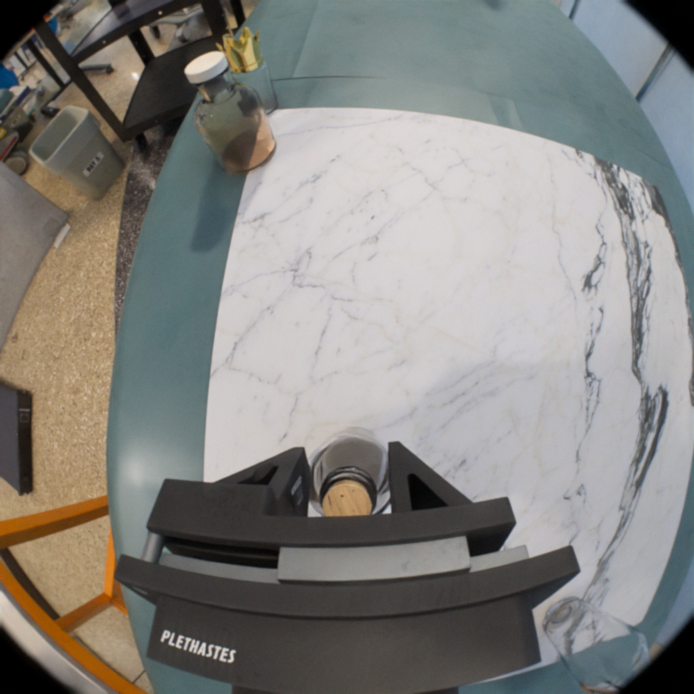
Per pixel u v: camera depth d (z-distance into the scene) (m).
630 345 0.200
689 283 0.207
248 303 0.218
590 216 0.220
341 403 0.205
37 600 0.738
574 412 0.195
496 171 0.229
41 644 0.146
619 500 0.179
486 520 0.062
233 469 0.200
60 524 0.449
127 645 0.774
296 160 0.237
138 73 1.322
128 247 1.063
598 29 0.371
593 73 0.266
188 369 0.214
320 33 0.279
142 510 0.197
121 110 1.247
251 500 0.073
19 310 1.063
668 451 0.181
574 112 0.246
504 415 0.198
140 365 0.216
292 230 0.226
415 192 0.227
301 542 0.063
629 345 0.200
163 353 0.217
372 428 0.201
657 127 0.351
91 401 0.968
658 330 0.200
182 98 0.961
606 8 0.277
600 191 0.225
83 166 0.920
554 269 0.213
